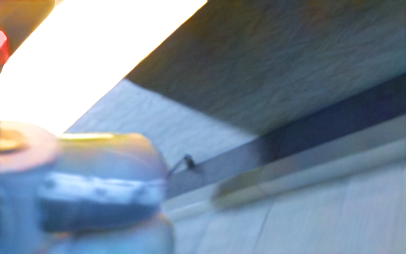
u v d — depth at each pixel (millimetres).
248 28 1316
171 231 81
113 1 299
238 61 1427
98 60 352
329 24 1195
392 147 1026
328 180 1208
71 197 61
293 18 1227
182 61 1535
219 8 1306
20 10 241
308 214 1177
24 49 384
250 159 1584
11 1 239
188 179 1923
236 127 1674
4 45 235
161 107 1778
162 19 292
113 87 1814
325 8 1165
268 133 1611
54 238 73
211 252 1432
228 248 1369
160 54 1555
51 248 71
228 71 1478
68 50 359
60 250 73
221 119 1677
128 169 64
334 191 1157
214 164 1809
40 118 464
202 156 1912
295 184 1285
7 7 236
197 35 1419
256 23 1291
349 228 1024
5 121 66
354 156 1100
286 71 1375
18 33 242
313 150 1250
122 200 64
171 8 282
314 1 1164
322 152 1209
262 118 1578
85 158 63
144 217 67
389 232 927
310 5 1177
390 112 1138
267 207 1352
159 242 78
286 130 1517
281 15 1236
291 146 1418
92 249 75
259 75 1434
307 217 1172
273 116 1547
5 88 449
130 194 64
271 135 1581
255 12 1264
